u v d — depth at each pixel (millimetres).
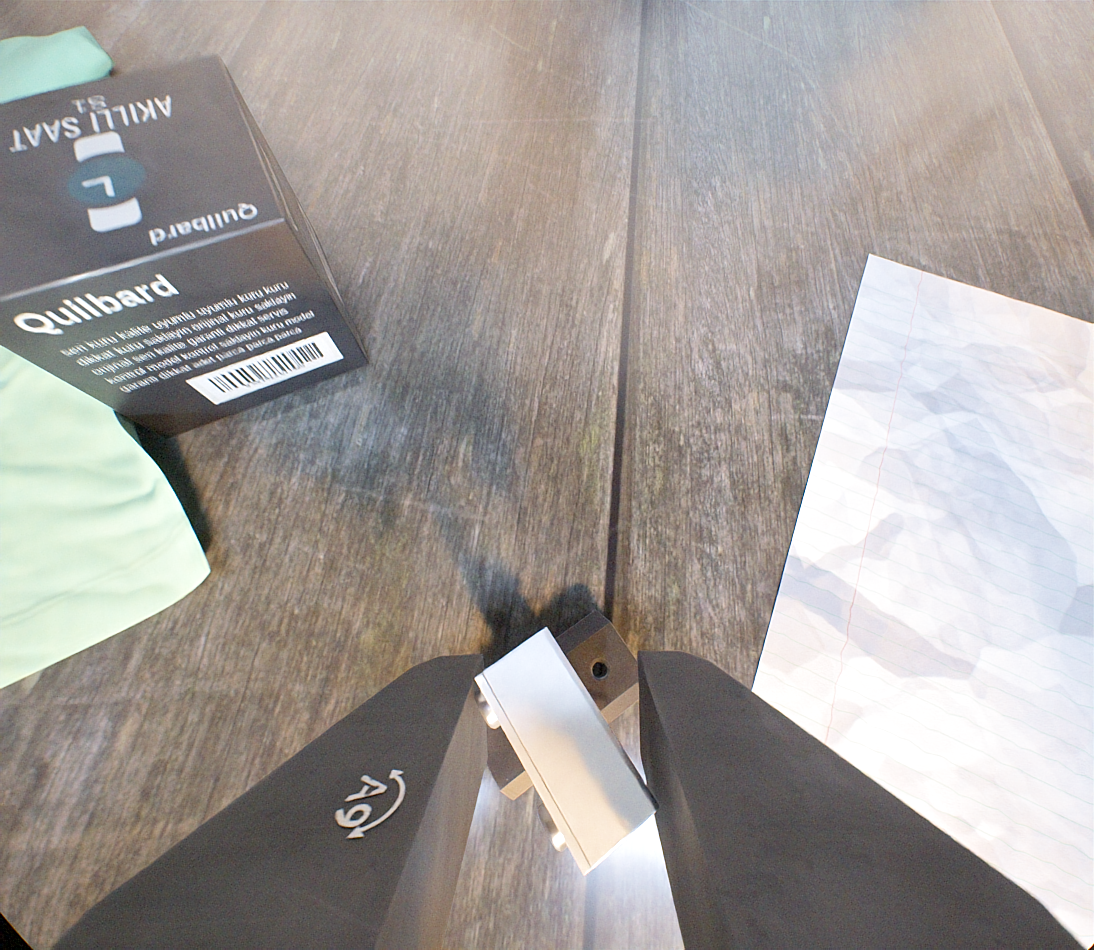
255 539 185
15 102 160
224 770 156
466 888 146
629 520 193
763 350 228
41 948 137
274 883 56
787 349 228
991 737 167
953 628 180
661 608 180
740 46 323
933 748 164
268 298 165
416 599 178
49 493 187
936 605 183
